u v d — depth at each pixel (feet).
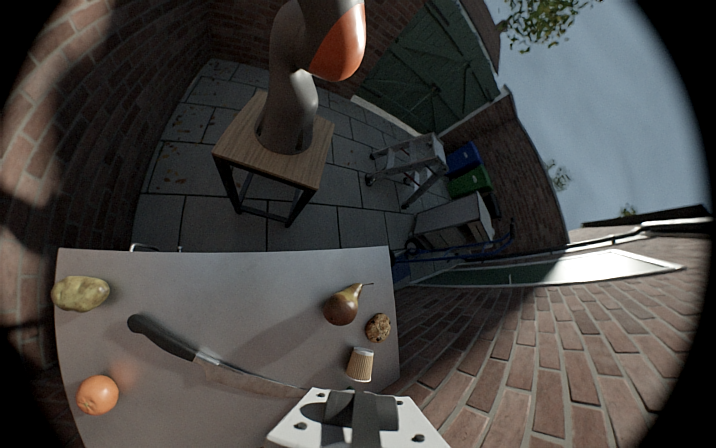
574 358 0.495
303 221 3.991
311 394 0.293
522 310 1.624
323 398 0.281
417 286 5.079
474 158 8.001
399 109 7.385
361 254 1.283
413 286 5.189
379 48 4.136
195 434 0.337
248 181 3.040
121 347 0.309
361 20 0.575
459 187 9.133
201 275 0.674
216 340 0.619
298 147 1.797
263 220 3.457
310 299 0.977
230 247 2.928
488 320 1.757
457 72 4.936
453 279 4.988
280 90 1.082
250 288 0.805
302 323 0.906
